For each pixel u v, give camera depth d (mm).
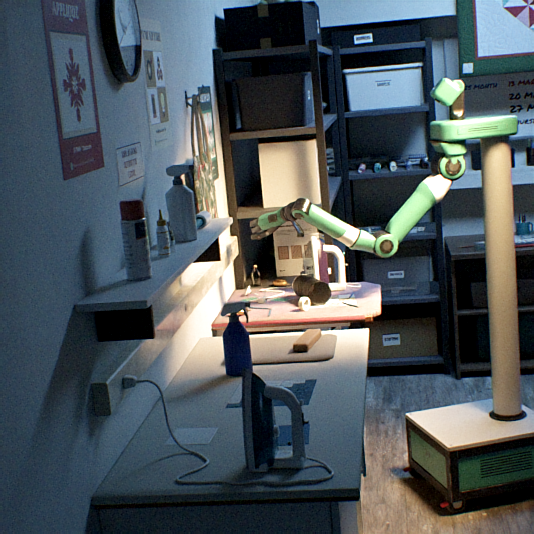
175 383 3158
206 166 3801
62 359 2202
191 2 3990
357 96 5751
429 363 5931
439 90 3963
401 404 5479
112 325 2451
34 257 2073
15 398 1923
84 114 2477
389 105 5744
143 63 3120
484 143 4065
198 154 3926
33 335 2038
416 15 5770
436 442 4128
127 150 2861
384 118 6151
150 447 2612
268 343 3488
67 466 2189
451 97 3966
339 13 5817
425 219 6243
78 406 2289
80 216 2395
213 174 4222
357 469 2355
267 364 3279
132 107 2954
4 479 1845
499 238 4113
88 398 2365
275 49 4369
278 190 4597
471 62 5755
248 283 4824
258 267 5215
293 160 4559
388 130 6162
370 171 5858
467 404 4495
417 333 5977
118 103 2802
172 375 3238
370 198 6257
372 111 5681
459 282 6296
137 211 2498
